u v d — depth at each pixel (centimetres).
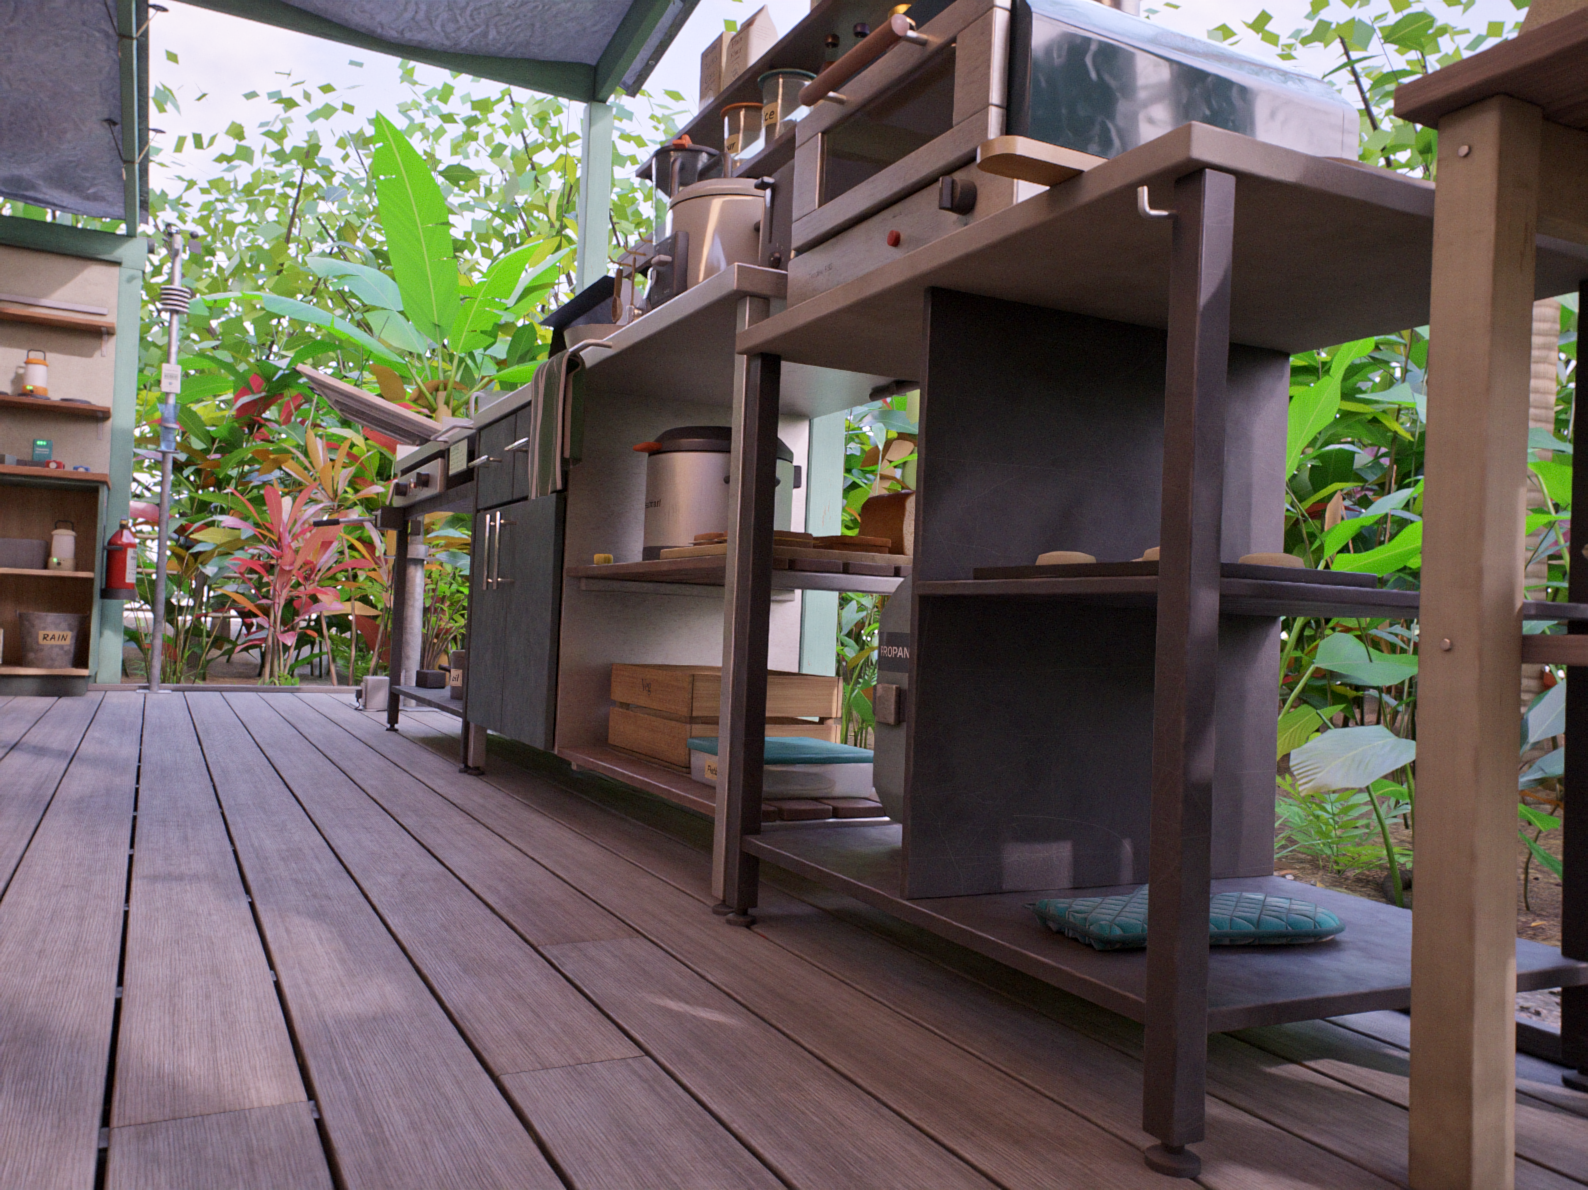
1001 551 136.2
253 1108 101.0
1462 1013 91.7
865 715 527.3
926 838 131.6
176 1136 95.0
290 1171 89.7
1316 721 297.8
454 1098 103.8
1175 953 95.1
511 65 437.4
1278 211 106.1
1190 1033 95.5
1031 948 112.9
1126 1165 96.4
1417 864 95.3
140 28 427.5
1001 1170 94.4
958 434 133.7
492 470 295.7
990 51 128.7
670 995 134.1
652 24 407.0
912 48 142.5
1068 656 140.3
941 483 132.7
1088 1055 121.1
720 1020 126.4
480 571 301.7
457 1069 110.4
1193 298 96.8
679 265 201.3
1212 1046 125.7
